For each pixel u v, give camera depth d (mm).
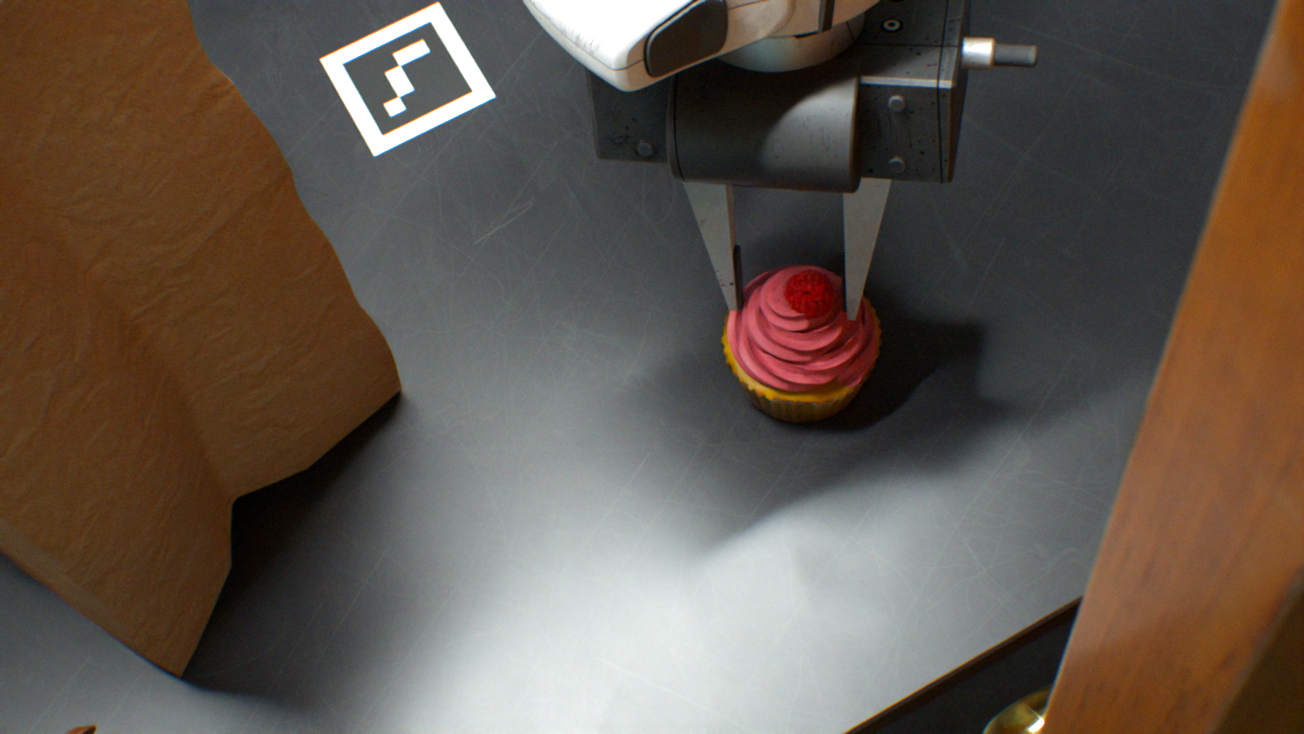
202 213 681
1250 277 228
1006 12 932
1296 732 344
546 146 922
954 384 849
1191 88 904
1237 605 276
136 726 814
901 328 864
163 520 760
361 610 828
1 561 853
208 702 816
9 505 657
